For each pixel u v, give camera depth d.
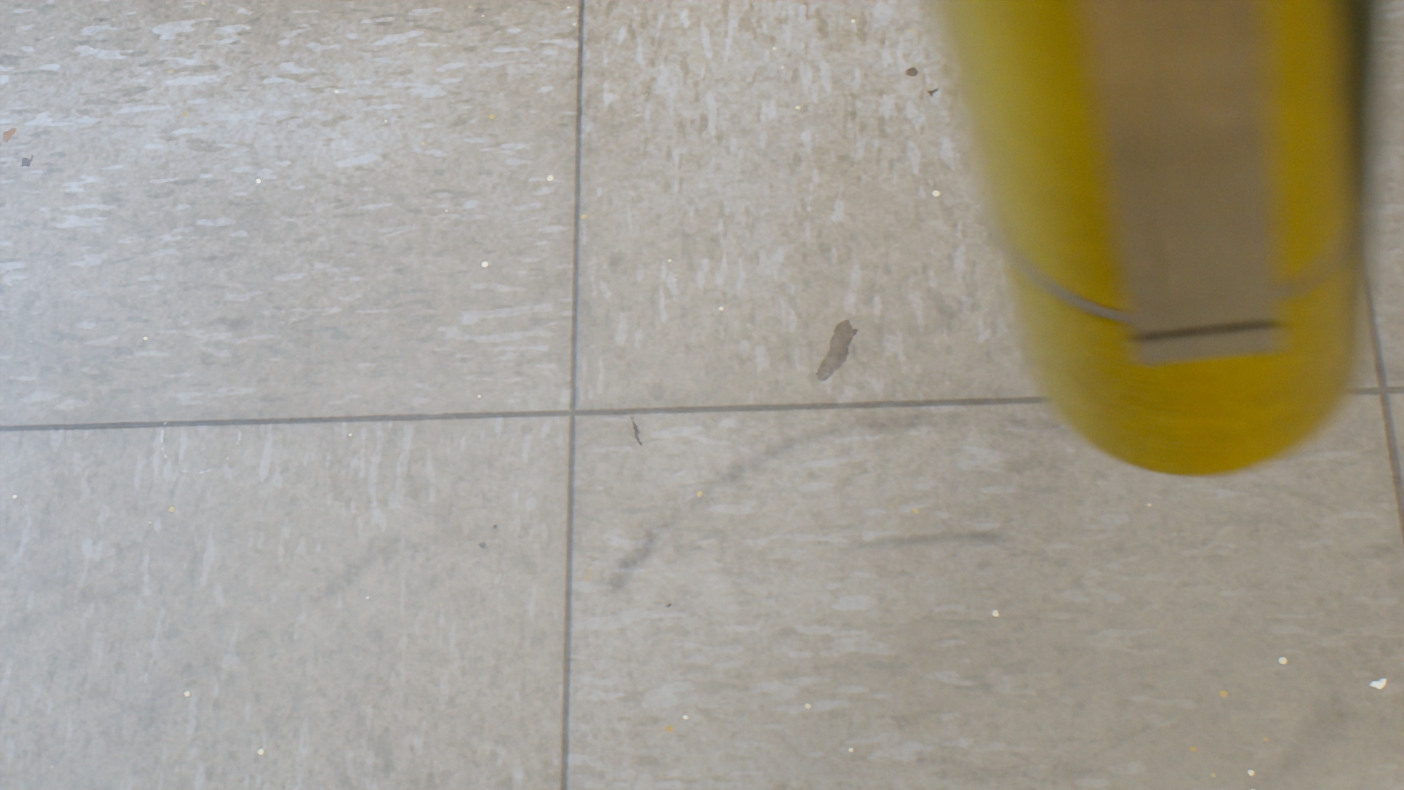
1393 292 0.978
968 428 1.000
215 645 1.046
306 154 1.162
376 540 1.050
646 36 1.141
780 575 0.991
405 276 1.113
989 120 0.055
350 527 1.057
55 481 1.110
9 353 1.153
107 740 1.038
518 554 1.028
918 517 0.987
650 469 1.030
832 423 1.018
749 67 1.117
